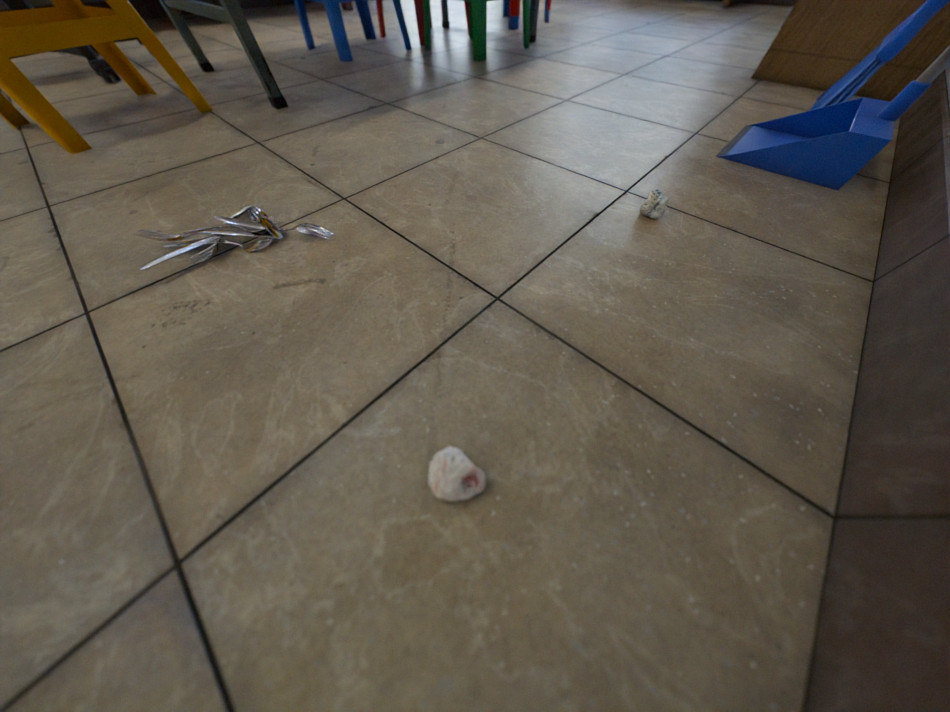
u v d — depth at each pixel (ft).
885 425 0.808
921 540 0.587
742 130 2.315
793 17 2.783
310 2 7.174
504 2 5.636
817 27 2.731
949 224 1.116
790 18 2.797
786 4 6.627
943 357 0.795
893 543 0.622
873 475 0.748
